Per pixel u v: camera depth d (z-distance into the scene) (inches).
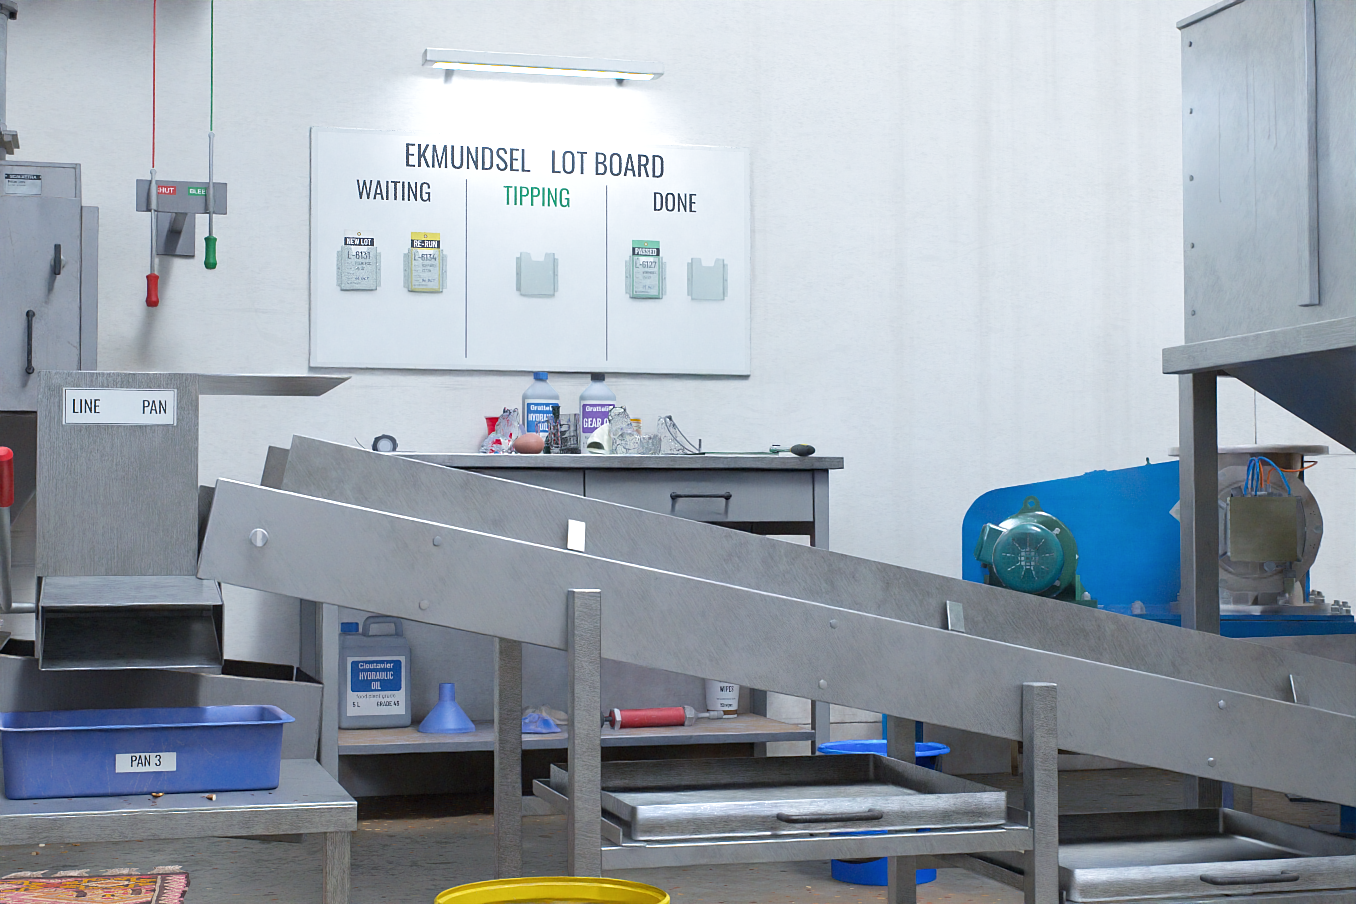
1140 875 125.01
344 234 222.21
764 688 120.08
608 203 230.31
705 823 117.89
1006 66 244.56
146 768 98.70
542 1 229.84
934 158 241.67
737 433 233.98
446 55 220.73
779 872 172.10
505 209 227.17
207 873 172.16
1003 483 242.44
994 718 123.84
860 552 237.38
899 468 239.04
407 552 114.86
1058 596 221.52
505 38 228.56
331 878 96.28
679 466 206.57
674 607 118.82
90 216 194.70
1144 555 221.81
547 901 107.21
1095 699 125.65
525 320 227.30
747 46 236.04
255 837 113.43
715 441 233.25
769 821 118.91
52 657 104.49
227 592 218.31
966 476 241.23
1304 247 153.52
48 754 97.36
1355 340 145.30
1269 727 128.74
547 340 227.87
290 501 113.26
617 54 231.91
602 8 231.65
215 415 218.67
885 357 239.10
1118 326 247.18
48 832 92.64
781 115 236.82
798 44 237.70
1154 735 126.61
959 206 242.28
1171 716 126.97
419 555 115.03
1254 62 161.98
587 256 229.44
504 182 227.26
